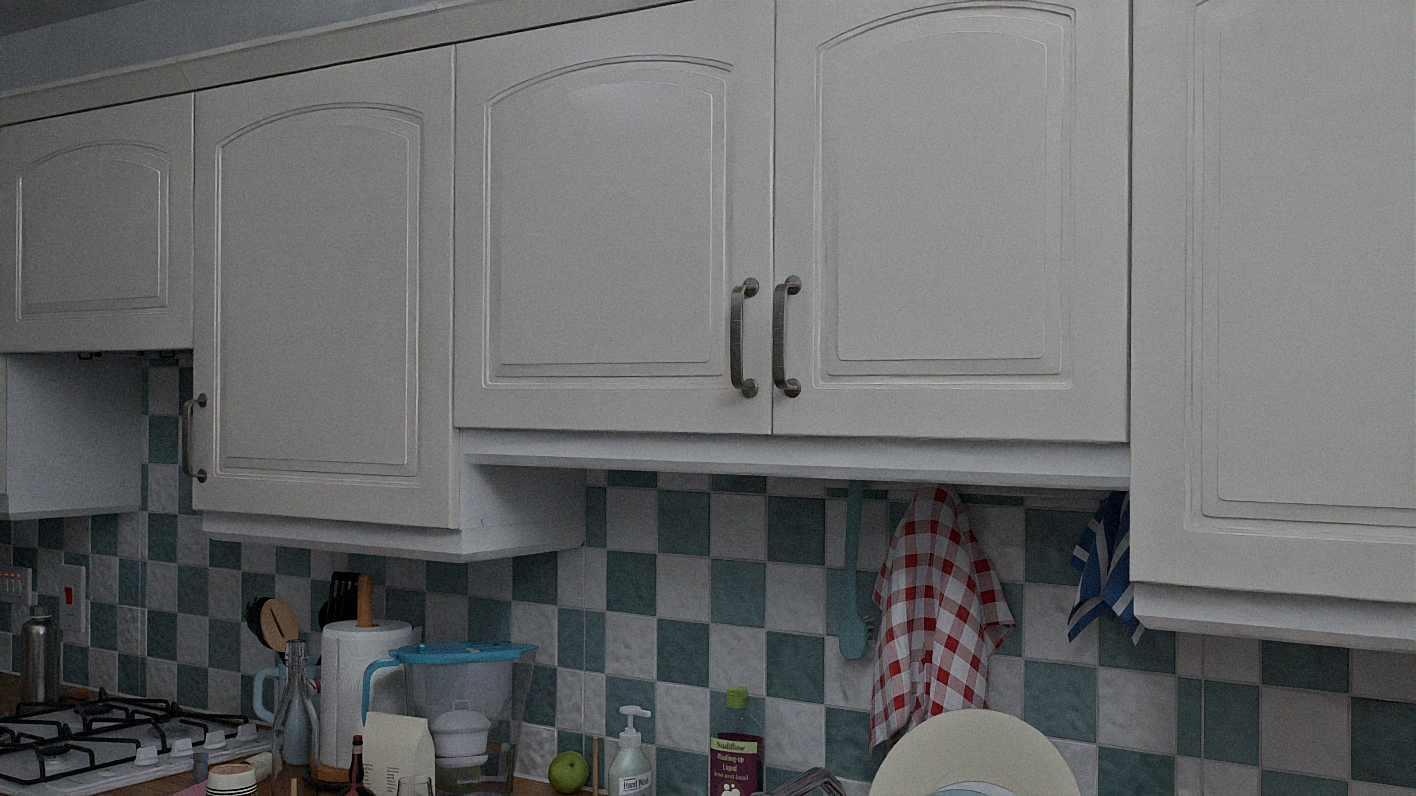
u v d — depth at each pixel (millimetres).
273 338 2299
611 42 1917
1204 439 1483
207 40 2902
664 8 1868
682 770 2227
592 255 1933
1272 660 1739
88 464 2908
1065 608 1884
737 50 1804
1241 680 1759
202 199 2401
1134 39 1523
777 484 2133
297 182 2268
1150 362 1511
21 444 2788
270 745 2570
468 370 2060
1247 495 1456
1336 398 1409
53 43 3207
